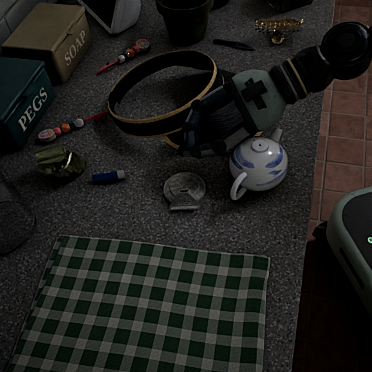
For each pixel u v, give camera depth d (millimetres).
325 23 887
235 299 535
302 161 669
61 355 509
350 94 2065
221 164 678
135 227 618
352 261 1276
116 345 512
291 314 525
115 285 559
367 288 1227
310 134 702
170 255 579
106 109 776
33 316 539
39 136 730
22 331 533
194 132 620
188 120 615
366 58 542
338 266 1410
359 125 1938
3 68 741
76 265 581
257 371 479
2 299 565
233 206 627
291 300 535
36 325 533
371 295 1214
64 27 805
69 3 1011
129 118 757
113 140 727
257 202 629
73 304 547
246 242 590
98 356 505
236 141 603
